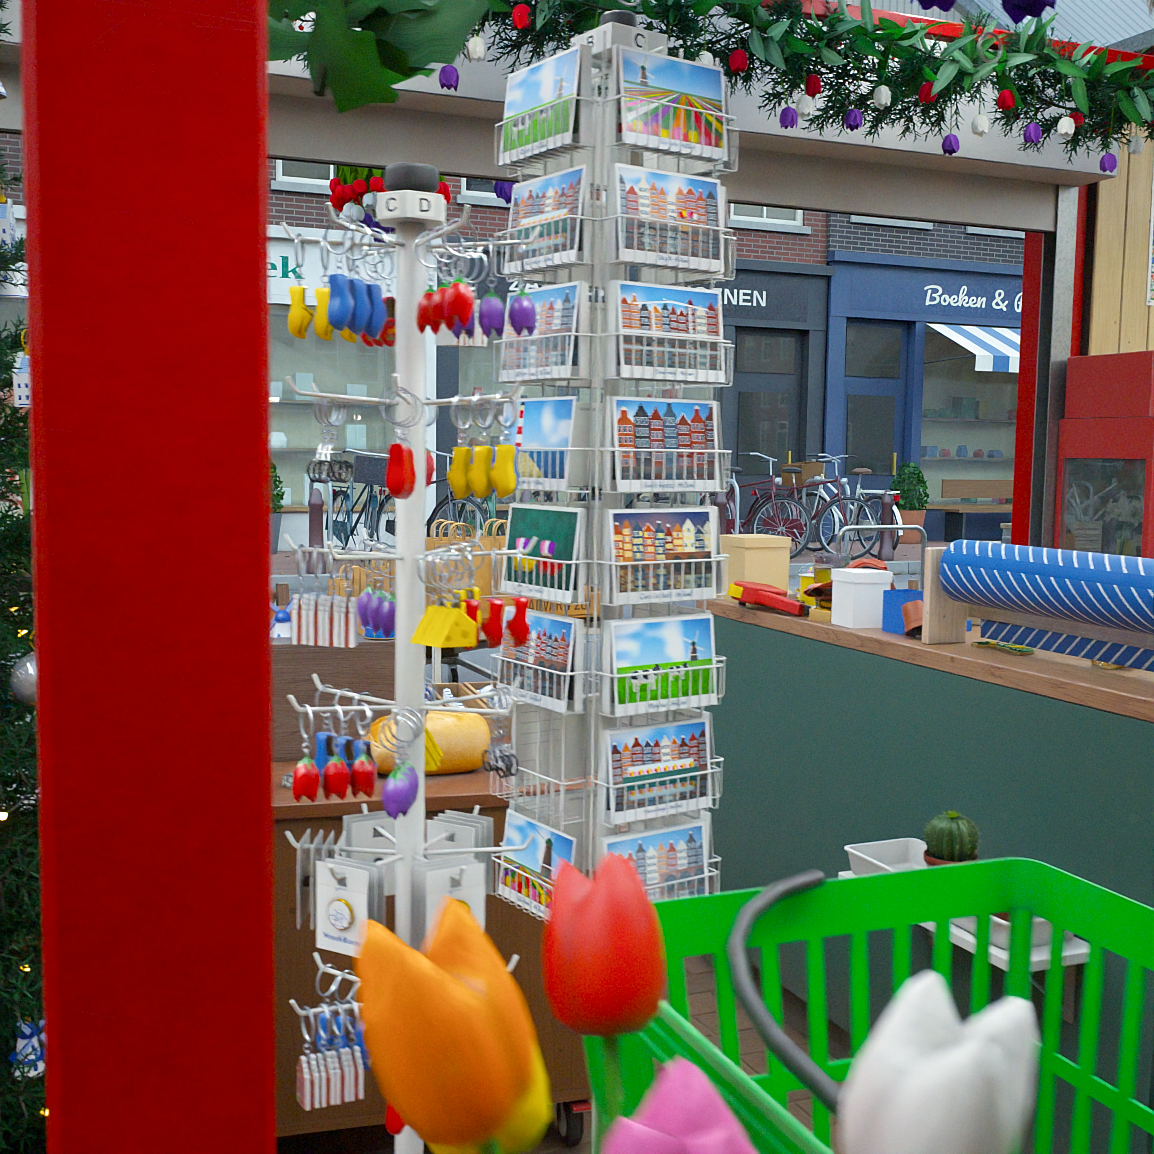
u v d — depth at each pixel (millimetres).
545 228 1472
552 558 1515
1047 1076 756
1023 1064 327
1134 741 1965
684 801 1557
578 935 453
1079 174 3907
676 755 1553
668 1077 322
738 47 3098
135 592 580
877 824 2565
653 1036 586
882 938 2559
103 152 558
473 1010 334
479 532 1176
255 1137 623
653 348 1469
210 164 575
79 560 570
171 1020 603
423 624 1048
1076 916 749
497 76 3187
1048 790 2133
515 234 1550
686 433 1519
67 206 555
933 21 3321
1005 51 3243
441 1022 330
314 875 1101
